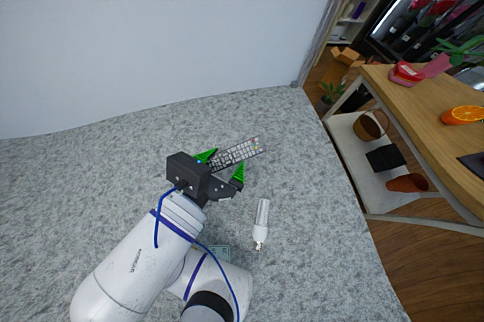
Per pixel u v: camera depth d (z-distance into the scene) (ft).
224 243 1.202
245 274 0.789
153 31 1.023
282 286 1.051
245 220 1.288
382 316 0.934
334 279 1.059
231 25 1.144
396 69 2.094
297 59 1.637
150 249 0.485
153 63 1.295
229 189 0.880
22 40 0.880
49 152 1.570
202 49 1.302
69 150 1.585
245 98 1.926
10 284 1.024
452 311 2.598
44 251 1.104
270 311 0.968
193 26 1.079
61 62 1.012
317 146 1.617
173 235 0.558
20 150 1.581
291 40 1.384
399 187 2.742
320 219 1.284
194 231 0.648
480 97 2.062
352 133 3.827
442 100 2.036
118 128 1.729
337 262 1.118
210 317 0.481
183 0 0.882
